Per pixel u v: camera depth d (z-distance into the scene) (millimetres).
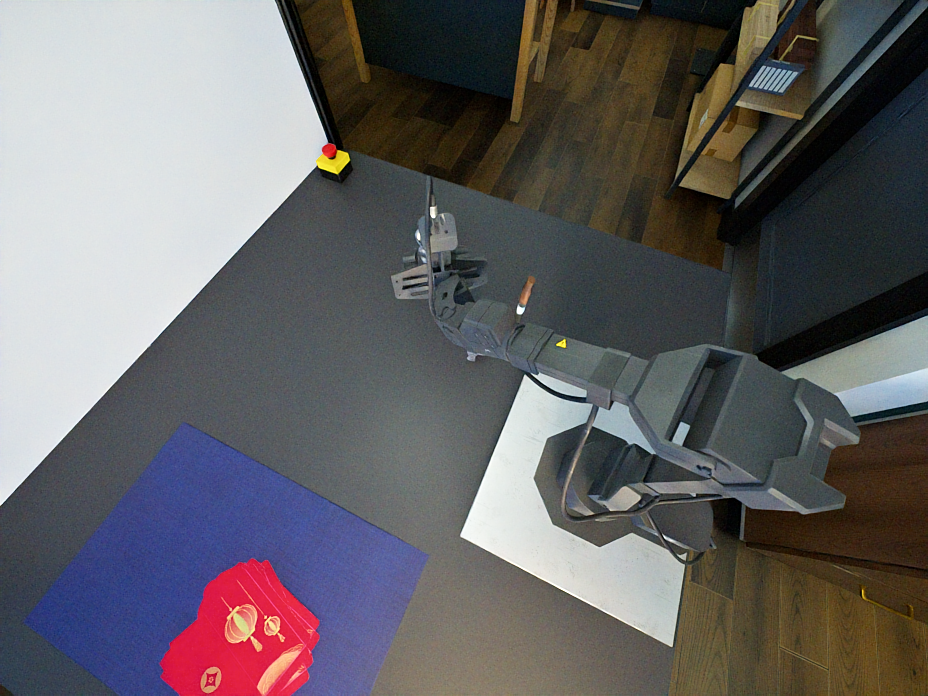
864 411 921
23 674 524
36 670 526
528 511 608
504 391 714
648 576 567
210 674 521
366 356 748
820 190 1392
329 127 958
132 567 581
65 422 666
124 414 694
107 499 627
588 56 2699
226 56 679
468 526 598
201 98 667
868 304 886
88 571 579
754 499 229
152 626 547
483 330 352
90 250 600
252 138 793
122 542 597
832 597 1216
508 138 2278
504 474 634
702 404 264
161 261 714
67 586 570
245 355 749
